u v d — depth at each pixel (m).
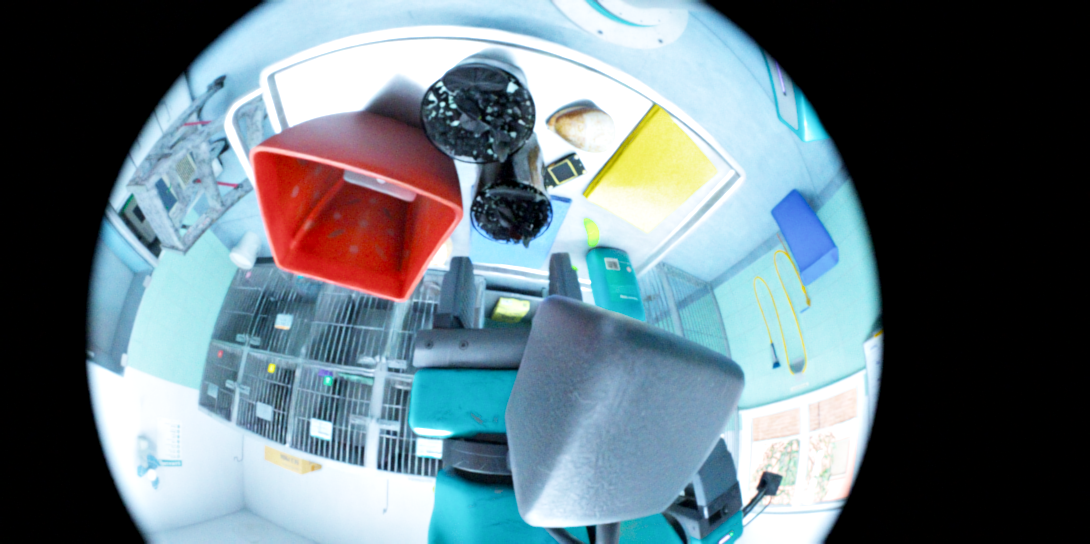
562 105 0.174
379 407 1.273
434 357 0.111
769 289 0.849
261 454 1.473
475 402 0.099
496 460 0.081
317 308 1.409
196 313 0.933
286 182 0.149
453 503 0.080
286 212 0.180
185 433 0.690
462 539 0.070
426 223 0.258
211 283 1.074
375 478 1.685
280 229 0.185
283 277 1.605
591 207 0.317
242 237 1.151
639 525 0.075
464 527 0.072
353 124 0.139
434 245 0.212
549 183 0.279
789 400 0.609
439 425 0.097
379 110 0.180
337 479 1.603
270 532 1.046
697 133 0.140
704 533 0.078
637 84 0.112
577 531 0.076
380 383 1.323
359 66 0.116
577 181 0.276
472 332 0.113
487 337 0.111
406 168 0.145
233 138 0.107
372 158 0.130
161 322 0.542
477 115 0.096
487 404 0.098
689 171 0.192
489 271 0.484
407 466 1.356
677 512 0.118
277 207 0.157
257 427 1.192
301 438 1.200
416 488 1.720
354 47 0.090
